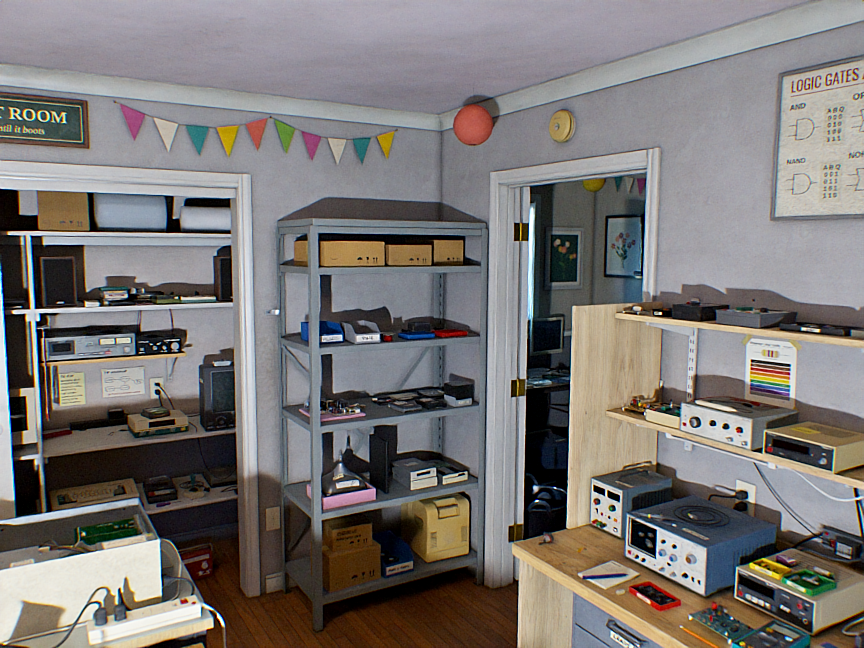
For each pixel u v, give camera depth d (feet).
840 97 6.558
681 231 8.217
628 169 8.864
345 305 11.973
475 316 11.964
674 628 5.920
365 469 12.478
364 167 11.904
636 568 7.022
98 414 12.485
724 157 7.676
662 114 8.365
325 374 11.908
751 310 6.893
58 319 12.017
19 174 9.346
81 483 12.452
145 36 7.812
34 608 5.624
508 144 10.939
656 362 8.448
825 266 6.788
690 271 8.137
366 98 11.032
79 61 8.900
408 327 12.223
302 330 10.955
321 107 11.339
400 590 11.834
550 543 7.601
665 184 8.380
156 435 11.803
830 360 6.794
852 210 6.518
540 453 16.809
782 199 7.099
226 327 13.493
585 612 6.831
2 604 5.505
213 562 12.698
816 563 6.456
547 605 7.896
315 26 7.419
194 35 7.764
